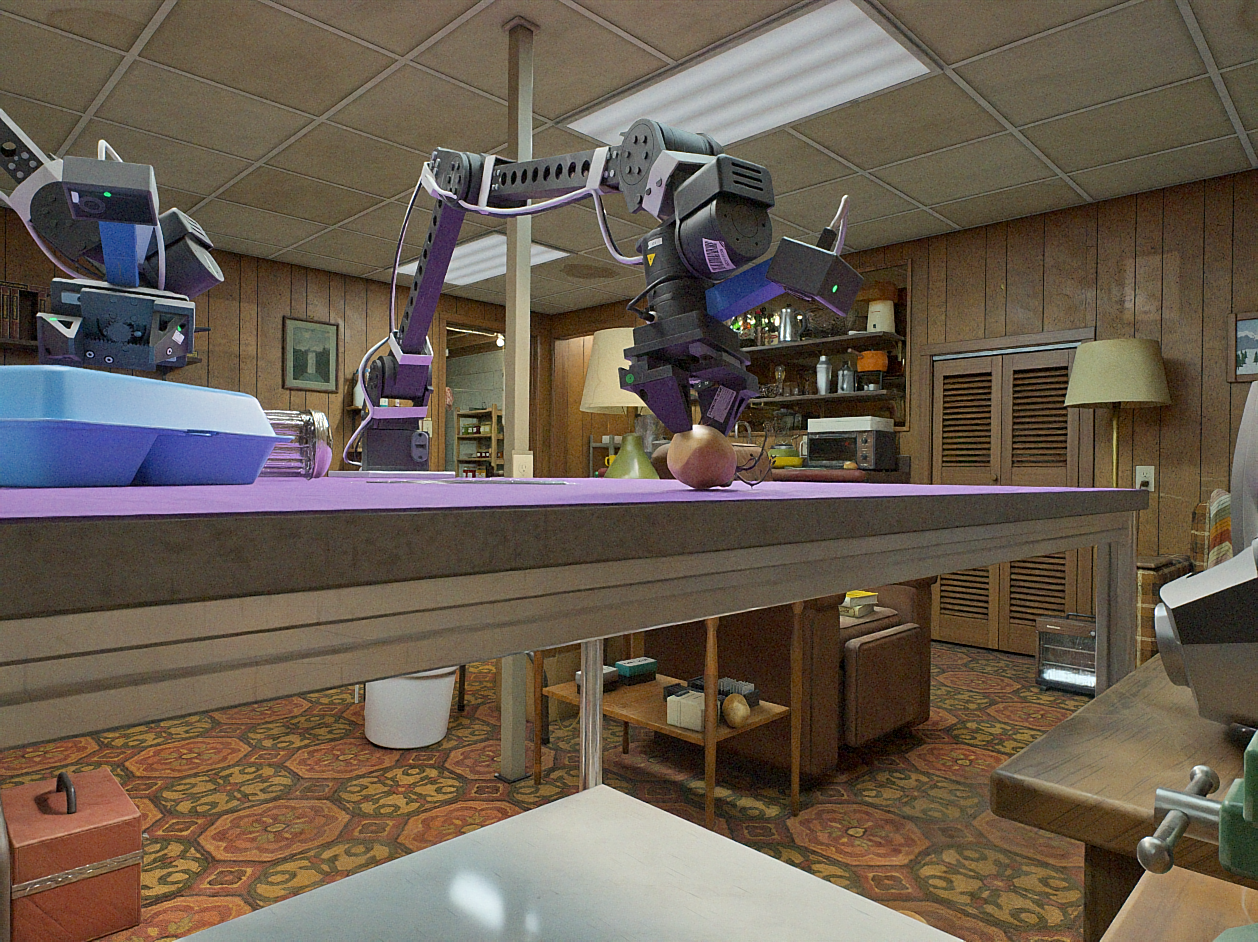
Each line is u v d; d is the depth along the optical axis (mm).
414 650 280
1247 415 705
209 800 2114
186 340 726
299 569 241
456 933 1131
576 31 2313
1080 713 493
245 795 2149
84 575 203
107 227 715
